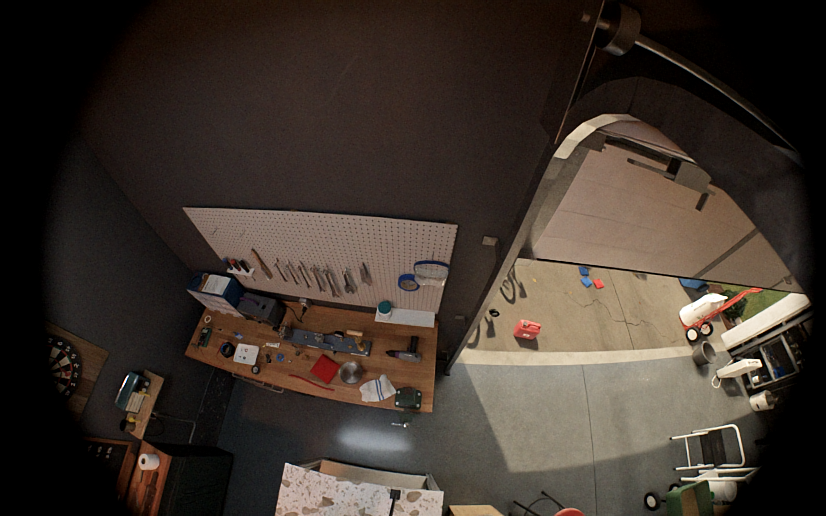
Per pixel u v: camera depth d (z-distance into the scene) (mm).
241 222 1026
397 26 462
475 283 1308
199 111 606
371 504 1055
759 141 106
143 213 1031
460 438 1970
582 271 3225
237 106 612
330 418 1993
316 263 1240
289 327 1550
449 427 2031
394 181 849
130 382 887
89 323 711
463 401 2189
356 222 987
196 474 1108
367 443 1891
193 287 1392
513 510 1547
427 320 1515
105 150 662
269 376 1386
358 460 1787
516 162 746
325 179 854
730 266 873
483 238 1038
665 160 567
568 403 2166
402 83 582
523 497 1618
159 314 1226
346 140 729
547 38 445
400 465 1793
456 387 2272
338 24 454
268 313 1481
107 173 765
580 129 439
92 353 703
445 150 741
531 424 2048
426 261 1078
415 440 1943
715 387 2099
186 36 407
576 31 380
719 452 1276
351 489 1098
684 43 346
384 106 638
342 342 1553
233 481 1462
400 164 793
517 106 603
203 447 1421
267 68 529
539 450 1887
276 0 387
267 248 1173
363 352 1526
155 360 1157
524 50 480
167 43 405
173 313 1356
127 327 962
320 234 1059
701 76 332
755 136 108
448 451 1893
